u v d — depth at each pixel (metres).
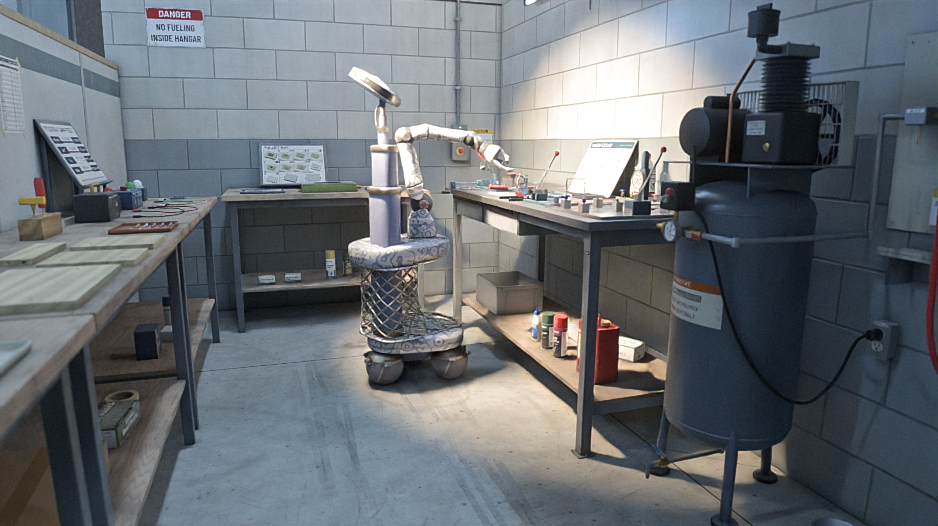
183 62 3.882
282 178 4.087
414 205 2.937
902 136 1.650
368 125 4.338
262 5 3.969
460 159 4.532
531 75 4.048
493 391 2.887
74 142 2.680
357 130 4.320
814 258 1.978
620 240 2.158
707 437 1.838
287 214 4.272
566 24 3.535
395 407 2.703
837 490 1.928
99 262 1.426
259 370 3.133
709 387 1.810
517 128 4.330
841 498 1.914
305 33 4.088
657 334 2.853
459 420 2.578
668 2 2.624
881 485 1.775
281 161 4.122
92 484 1.138
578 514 1.912
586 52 3.334
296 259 4.350
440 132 2.900
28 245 1.761
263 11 3.978
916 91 1.602
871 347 1.745
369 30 4.218
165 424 1.909
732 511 1.918
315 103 4.194
